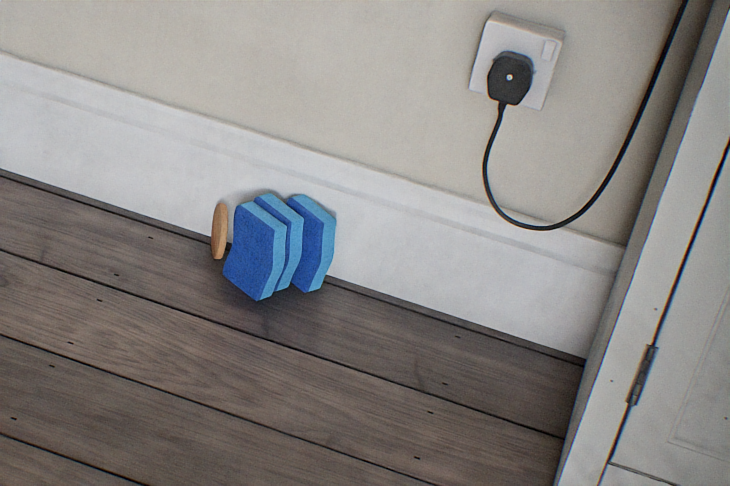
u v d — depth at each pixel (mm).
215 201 2075
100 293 1956
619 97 1865
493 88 1846
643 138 1879
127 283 1983
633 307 1604
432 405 1884
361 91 1962
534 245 1967
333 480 1744
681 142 1509
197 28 1990
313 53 1958
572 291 1978
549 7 1841
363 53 1938
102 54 2048
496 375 1955
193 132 2043
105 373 1829
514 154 1939
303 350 1931
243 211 1971
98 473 1690
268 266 1962
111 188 2114
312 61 1963
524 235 1969
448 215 1986
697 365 1612
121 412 1778
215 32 1985
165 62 2026
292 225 1971
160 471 1708
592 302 1976
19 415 1744
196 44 2001
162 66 2030
